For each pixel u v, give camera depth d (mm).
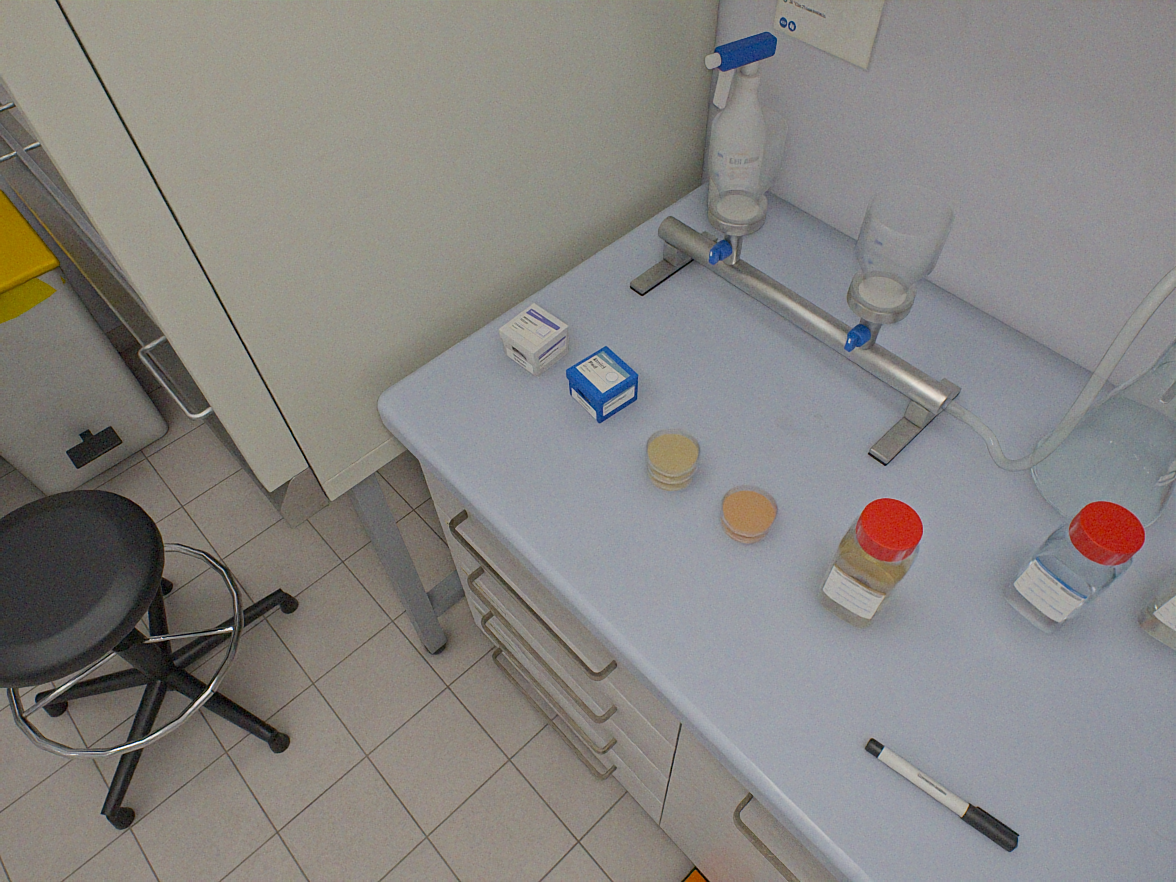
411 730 1608
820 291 1060
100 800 1544
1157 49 734
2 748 1607
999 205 934
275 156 749
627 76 1018
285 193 779
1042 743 712
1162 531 835
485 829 1497
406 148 847
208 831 1506
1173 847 661
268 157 745
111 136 641
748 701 741
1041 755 706
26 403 1755
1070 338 964
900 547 670
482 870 1456
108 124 635
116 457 2004
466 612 1757
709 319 1035
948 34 866
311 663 1697
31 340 1680
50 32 573
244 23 661
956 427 922
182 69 649
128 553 1275
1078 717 725
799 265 1091
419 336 1033
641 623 789
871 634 776
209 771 1571
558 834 1488
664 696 756
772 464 898
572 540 846
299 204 797
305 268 847
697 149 1221
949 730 721
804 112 1063
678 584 813
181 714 1390
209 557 1573
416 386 979
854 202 1087
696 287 1070
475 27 818
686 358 995
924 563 820
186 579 1822
